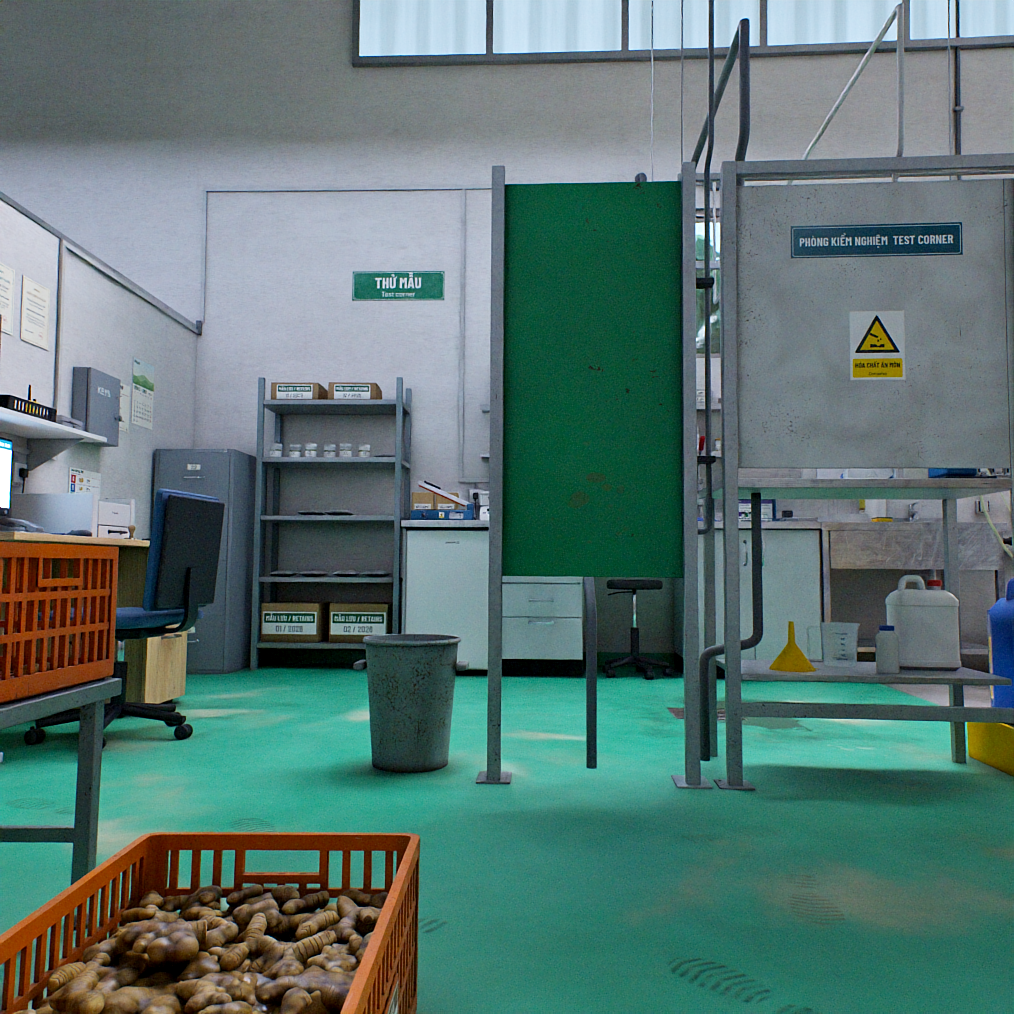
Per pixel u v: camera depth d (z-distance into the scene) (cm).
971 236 268.6
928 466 264.2
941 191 270.1
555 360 272.2
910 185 270.7
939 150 581.6
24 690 136.1
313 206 600.3
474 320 588.9
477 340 587.8
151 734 332.7
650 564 266.2
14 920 160.3
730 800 242.5
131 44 615.0
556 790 251.1
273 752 300.5
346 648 538.2
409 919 118.8
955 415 264.9
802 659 270.7
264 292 597.6
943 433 264.7
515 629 510.7
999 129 580.6
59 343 429.2
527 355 272.8
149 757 293.0
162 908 122.9
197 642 518.9
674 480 267.7
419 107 601.6
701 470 574.0
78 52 616.5
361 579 540.7
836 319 268.8
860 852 200.1
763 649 502.9
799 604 503.7
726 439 263.7
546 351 272.6
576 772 273.3
